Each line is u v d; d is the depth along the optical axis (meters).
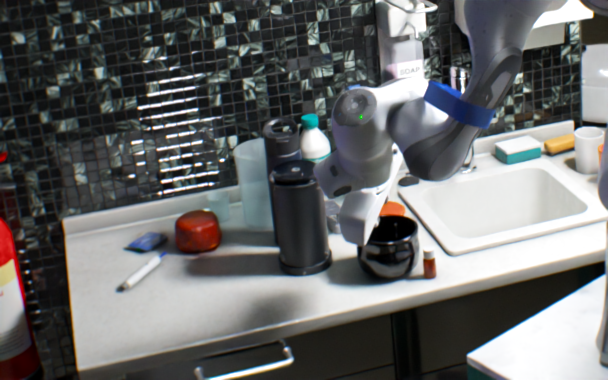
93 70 2.137
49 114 2.129
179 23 2.169
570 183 2.271
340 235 2.135
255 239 2.139
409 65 2.275
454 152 1.609
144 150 2.218
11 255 2.048
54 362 2.276
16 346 2.069
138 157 2.216
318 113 2.326
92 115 2.161
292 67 2.277
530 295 2.026
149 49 2.162
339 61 2.309
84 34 2.111
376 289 1.923
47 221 2.187
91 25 2.109
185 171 2.259
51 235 2.198
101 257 2.099
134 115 2.189
